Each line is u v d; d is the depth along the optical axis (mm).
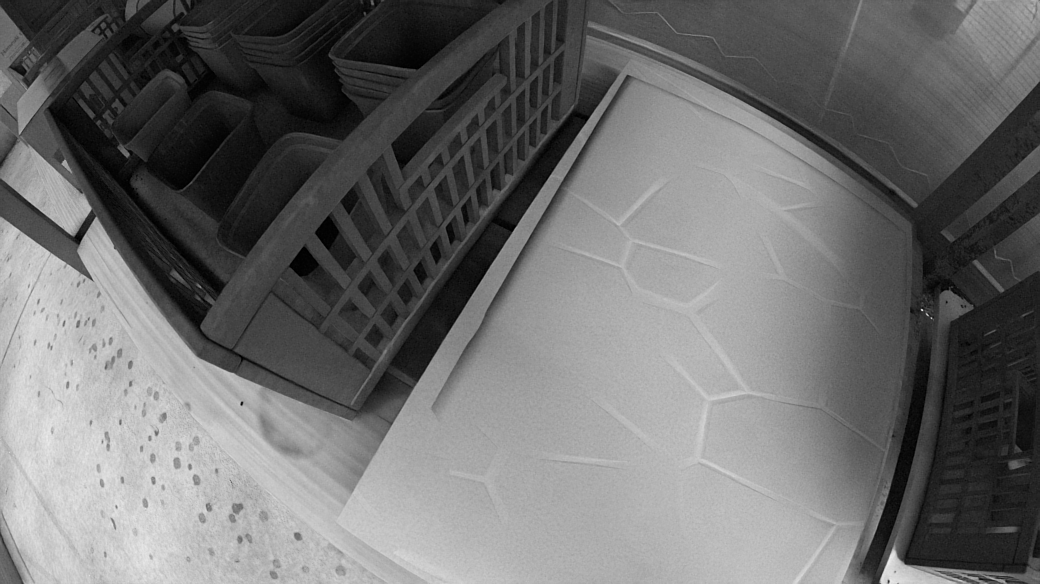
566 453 313
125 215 278
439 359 339
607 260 367
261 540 528
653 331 345
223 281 408
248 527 534
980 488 360
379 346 360
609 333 345
